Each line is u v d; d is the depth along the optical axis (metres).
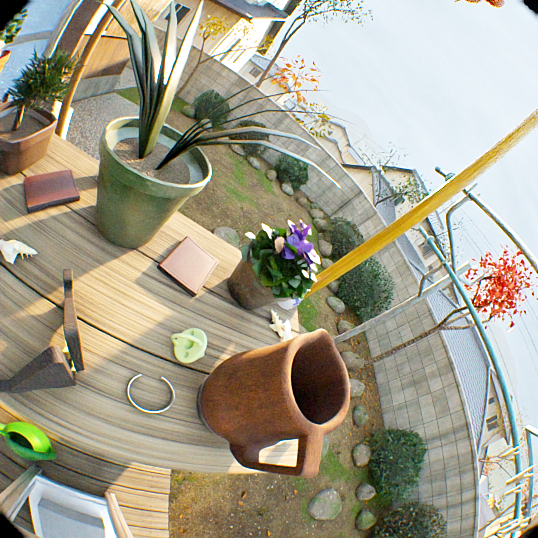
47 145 0.216
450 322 2.176
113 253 0.287
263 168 4.640
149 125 0.210
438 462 1.609
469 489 1.013
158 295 0.313
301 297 0.388
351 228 4.076
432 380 2.367
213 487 0.914
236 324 0.394
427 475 1.591
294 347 0.199
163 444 0.196
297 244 0.363
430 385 2.351
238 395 0.200
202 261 0.400
